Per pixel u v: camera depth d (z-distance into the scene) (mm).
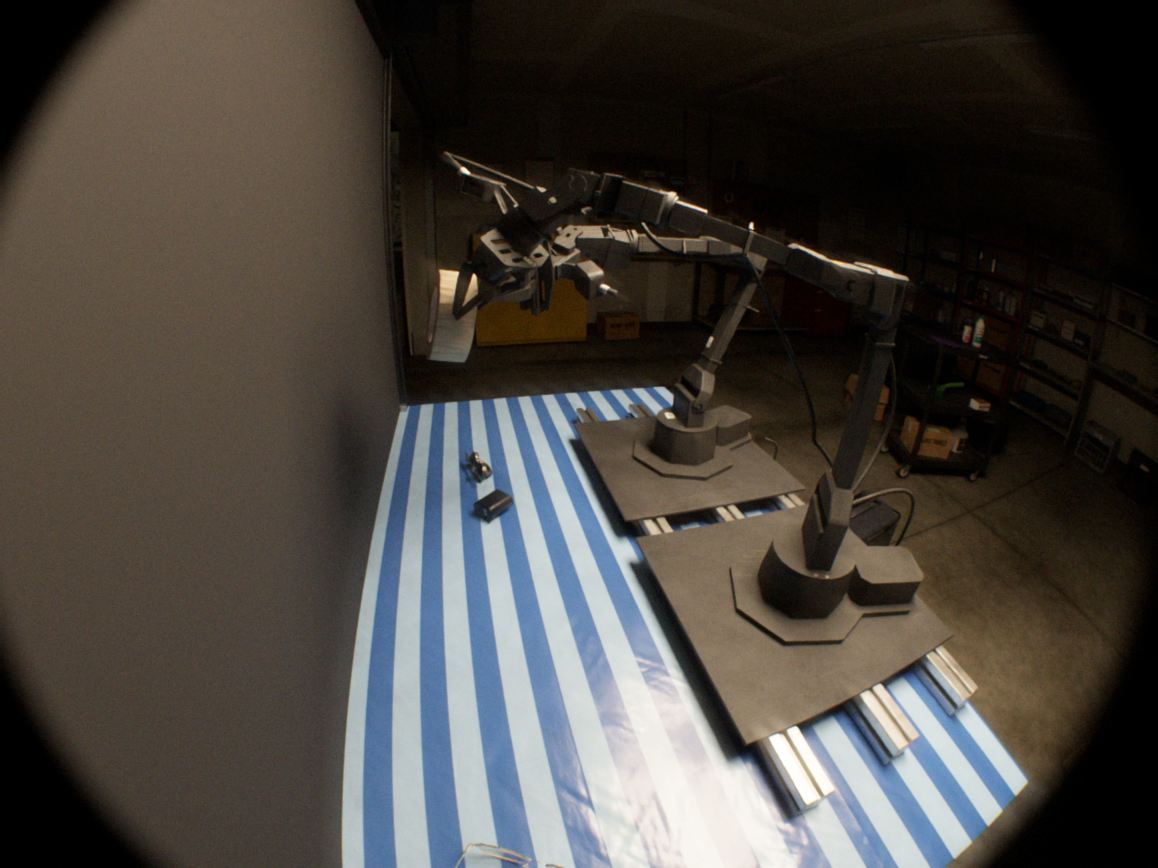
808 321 4967
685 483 869
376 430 920
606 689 518
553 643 587
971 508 2001
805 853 282
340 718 427
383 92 927
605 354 4403
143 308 193
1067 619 1092
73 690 91
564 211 503
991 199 3365
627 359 4274
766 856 290
